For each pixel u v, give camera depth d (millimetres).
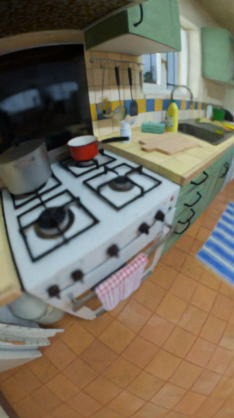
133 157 674
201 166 568
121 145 746
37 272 325
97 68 590
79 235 405
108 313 933
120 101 743
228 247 1206
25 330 453
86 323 877
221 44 635
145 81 1070
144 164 641
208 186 1019
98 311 769
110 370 614
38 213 478
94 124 800
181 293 987
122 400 425
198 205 1058
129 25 270
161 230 626
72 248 375
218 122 1425
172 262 1191
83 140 697
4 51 274
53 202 513
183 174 521
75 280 362
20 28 195
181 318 846
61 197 530
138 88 814
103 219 442
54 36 350
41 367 586
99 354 706
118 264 526
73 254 362
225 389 307
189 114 1333
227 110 1553
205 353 605
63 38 380
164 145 681
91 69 574
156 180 545
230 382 339
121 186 538
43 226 402
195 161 596
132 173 614
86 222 437
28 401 315
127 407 374
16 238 403
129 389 494
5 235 403
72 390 476
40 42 340
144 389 483
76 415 299
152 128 865
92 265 421
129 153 681
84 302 391
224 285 958
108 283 428
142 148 675
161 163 584
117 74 623
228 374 404
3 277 268
